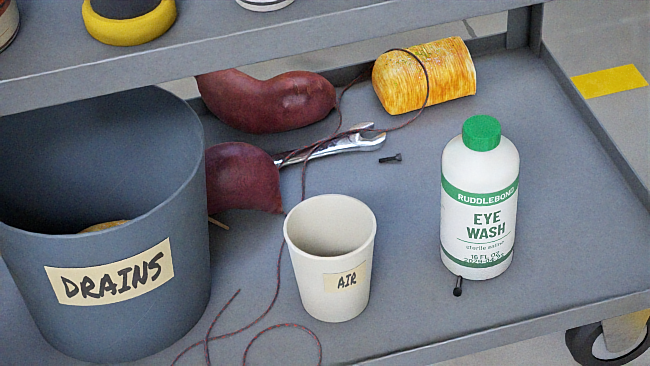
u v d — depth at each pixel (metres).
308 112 1.286
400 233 1.204
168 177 1.163
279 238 1.209
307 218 1.114
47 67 0.808
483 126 1.060
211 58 0.790
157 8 0.818
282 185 1.268
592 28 1.664
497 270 1.145
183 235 1.031
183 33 0.828
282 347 1.103
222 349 1.106
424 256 1.178
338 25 0.800
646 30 1.653
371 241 1.063
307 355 1.095
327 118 1.346
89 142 1.152
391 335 1.106
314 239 1.134
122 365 1.099
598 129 1.281
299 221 1.108
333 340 1.106
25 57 0.818
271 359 1.094
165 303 1.065
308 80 1.285
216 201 1.186
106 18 0.812
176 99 1.085
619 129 1.502
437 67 1.329
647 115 1.519
